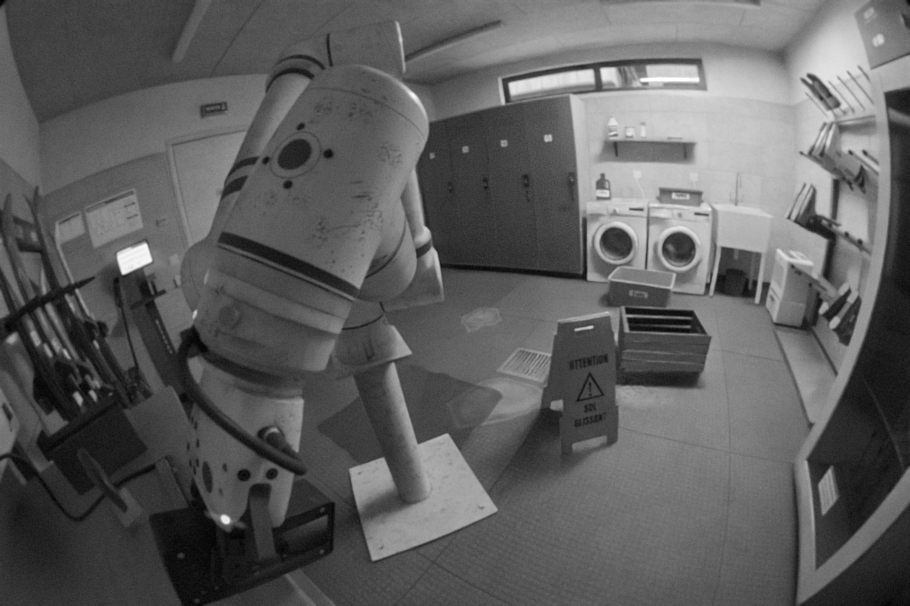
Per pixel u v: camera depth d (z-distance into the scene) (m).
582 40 2.370
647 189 3.005
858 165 0.689
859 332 0.551
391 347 0.959
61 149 0.931
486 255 3.939
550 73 3.037
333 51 0.488
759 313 2.166
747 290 2.603
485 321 2.794
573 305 2.846
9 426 0.191
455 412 1.793
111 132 1.252
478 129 3.245
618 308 2.667
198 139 1.892
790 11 0.693
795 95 1.436
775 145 1.922
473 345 2.450
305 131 0.152
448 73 3.371
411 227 0.779
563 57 2.791
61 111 0.782
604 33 2.137
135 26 0.660
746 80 1.794
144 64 1.053
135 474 0.348
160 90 1.456
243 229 0.148
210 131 1.941
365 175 0.170
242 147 0.345
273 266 0.165
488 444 1.540
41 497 0.230
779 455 1.002
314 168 0.153
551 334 2.433
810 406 1.148
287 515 0.217
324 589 0.905
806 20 0.662
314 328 0.173
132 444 0.386
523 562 0.964
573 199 3.027
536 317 2.730
